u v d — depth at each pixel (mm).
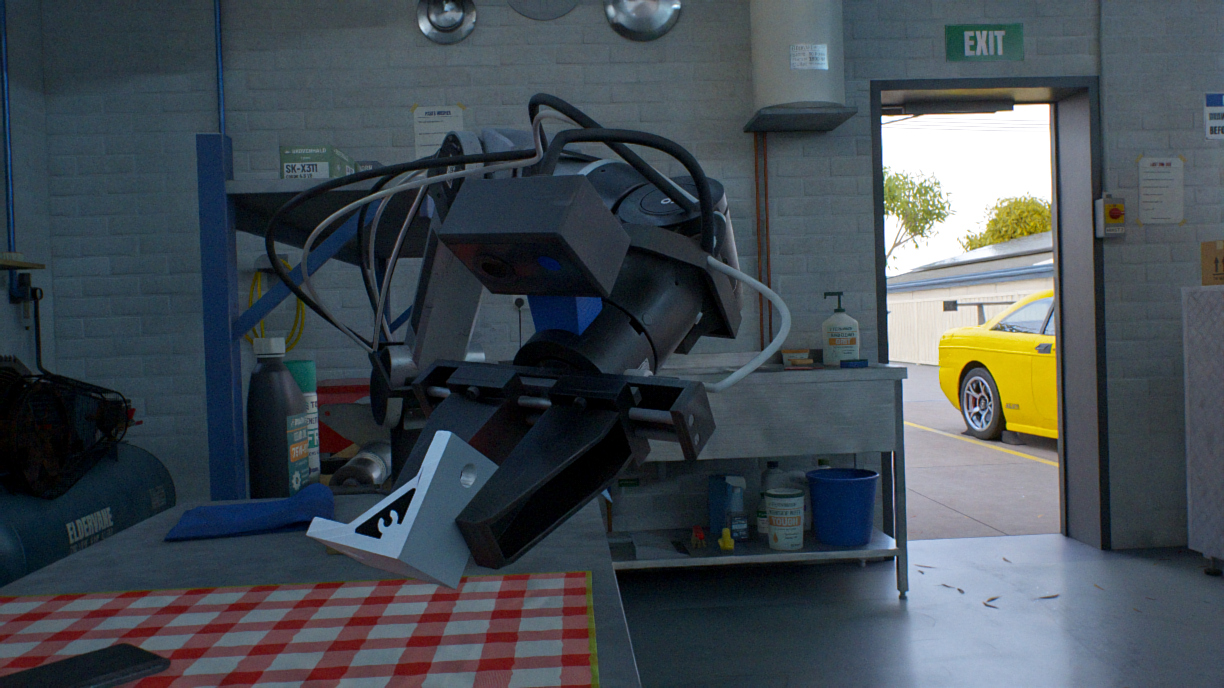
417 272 4145
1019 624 3348
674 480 4222
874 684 2848
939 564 4185
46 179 4039
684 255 471
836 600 3705
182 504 1148
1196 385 3863
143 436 4091
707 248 471
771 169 4229
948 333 8737
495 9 4150
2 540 2662
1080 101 4375
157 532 986
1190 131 4338
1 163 3715
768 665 3034
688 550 3761
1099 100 4307
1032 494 5696
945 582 3902
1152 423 4344
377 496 1157
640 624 3492
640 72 4189
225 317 1223
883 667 2983
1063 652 3060
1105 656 3013
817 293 4251
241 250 4103
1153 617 3374
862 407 3648
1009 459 7070
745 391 3622
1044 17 4294
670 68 4197
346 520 1015
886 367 3647
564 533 915
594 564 793
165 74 4074
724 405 3618
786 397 3631
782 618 3505
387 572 790
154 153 4078
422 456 405
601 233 399
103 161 4063
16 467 2761
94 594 749
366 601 703
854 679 2893
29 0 3955
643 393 407
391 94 4129
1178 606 3488
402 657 580
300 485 1318
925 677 2889
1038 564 4129
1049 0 4291
